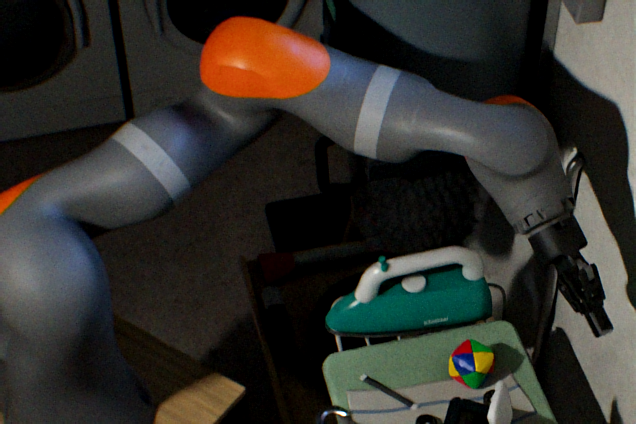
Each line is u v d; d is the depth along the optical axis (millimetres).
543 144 1722
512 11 1901
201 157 1740
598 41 1872
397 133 1743
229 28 1708
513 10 1902
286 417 2491
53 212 1668
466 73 1942
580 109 2001
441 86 1950
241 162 3583
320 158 2189
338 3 1892
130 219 1731
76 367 1730
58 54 3314
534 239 1779
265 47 1697
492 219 2600
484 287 2132
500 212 2536
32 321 1622
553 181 1759
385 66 1782
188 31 3425
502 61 1970
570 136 2069
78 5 3232
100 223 1734
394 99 1739
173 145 1700
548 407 2054
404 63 1918
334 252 2760
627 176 1874
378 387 2037
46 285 1607
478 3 1840
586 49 1924
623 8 1760
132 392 1918
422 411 2022
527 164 1718
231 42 1696
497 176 1743
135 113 3623
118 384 1869
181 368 2053
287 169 3582
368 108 1737
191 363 2061
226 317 3219
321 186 2245
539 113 1769
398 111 1737
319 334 2617
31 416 1827
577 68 1977
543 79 2103
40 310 1612
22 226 1629
